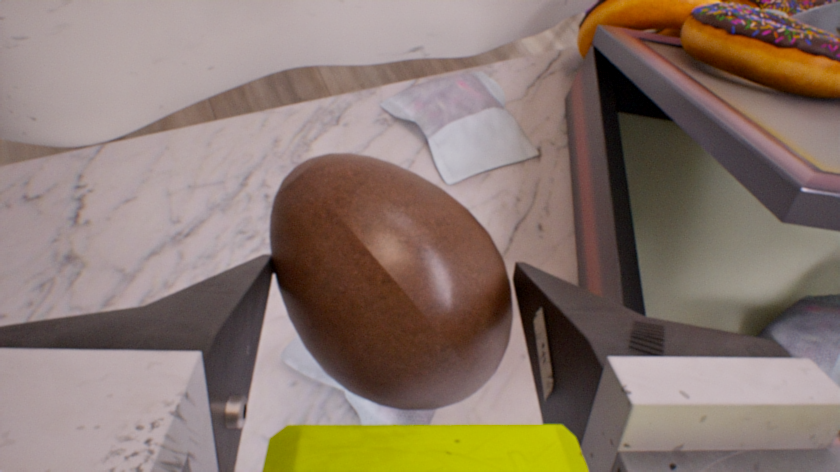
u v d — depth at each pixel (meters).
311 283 0.132
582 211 0.374
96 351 0.085
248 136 0.385
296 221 0.135
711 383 0.090
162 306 0.106
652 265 0.368
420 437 0.060
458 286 0.132
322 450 0.058
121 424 0.073
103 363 0.083
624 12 0.388
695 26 0.324
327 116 0.405
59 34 0.296
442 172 0.389
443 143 0.394
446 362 0.134
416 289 0.128
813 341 0.313
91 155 0.359
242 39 0.378
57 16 0.289
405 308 0.128
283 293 0.142
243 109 1.455
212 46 0.367
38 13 0.283
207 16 0.348
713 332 0.109
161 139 0.374
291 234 0.135
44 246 0.324
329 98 0.414
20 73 0.307
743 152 0.211
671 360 0.094
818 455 0.091
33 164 0.350
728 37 0.304
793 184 0.183
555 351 0.119
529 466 0.058
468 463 0.058
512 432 0.062
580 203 0.380
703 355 0.100
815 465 0.089
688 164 0.420
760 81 0.302
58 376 0.080
